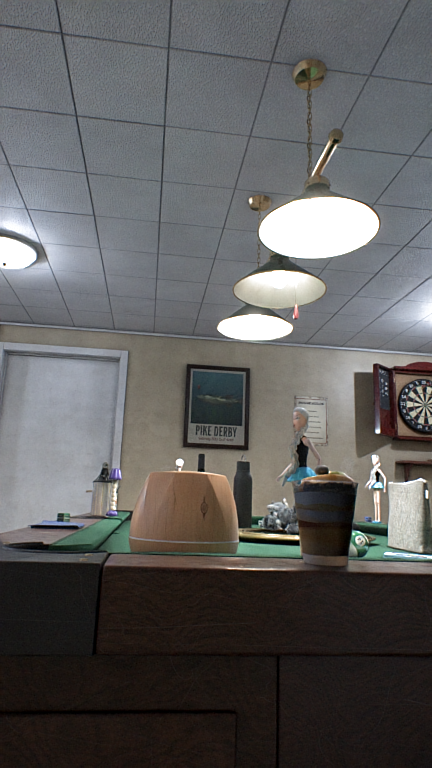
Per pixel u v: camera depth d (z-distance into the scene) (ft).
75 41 5.029
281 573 1.627
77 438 13.152
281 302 6.468
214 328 13.173
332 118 5.897
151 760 1.496
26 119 6.100
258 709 1.581
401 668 1.658
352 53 5.040
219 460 13.197
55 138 6.405
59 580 1.542
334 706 1.609
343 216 4.803
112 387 13.552
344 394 14.008
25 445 12.958
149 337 13.698
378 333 13.063
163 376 13.508
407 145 6.286
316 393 13.917
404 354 14.491
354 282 10.165
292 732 1.578
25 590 1.525
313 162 6.662
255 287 6.287
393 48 4.970
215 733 1.531
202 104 5.764
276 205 7.653
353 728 1.601
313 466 13.460
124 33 4.923
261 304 6.482
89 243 9.021
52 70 5.383
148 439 13.097
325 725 1.594
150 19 4.768
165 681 1.567
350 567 1.770
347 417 13.872
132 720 1.512
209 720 1.537
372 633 1.618
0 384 13.023
